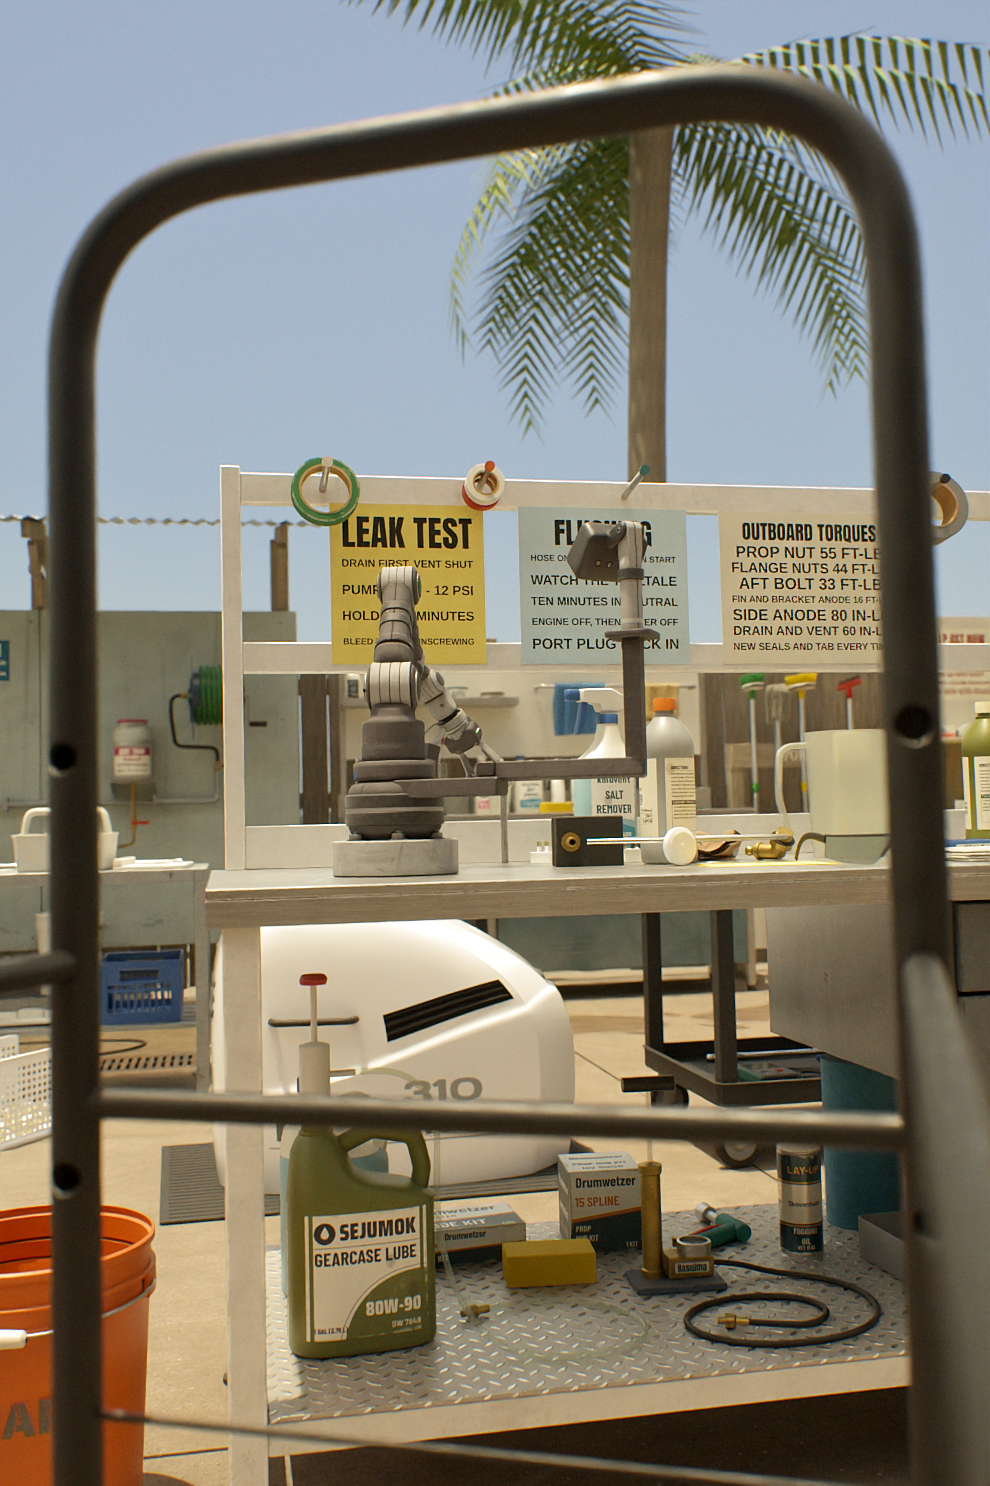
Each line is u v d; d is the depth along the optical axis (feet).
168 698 22.402
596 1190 7.001
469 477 7.395
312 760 23.637
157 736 22.333
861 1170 7.254
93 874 2.662
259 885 5.356
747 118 2.383
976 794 7.412
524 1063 10.929
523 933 21.546
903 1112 2.224
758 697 25.293
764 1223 7.421
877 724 25.714
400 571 6.488
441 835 6.057
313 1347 5.671
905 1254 2.223
